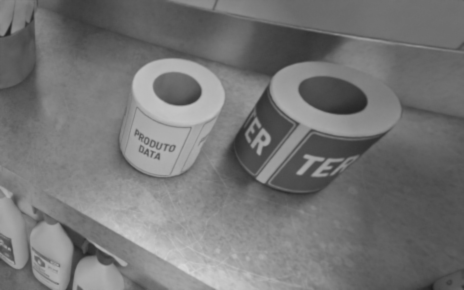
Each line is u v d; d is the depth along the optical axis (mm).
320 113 227
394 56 286
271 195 258
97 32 397
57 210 276
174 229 244
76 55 373
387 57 289
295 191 256
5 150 295
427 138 282
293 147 235
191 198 259
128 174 275
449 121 290
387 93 233
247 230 242
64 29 403
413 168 266
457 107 289
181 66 264
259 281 221
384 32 284
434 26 271
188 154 254
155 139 246
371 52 291
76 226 274
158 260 235
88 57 370
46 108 325
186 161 260
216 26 334
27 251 715
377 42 286
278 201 254
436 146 277
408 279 221
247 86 329
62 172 278
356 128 218
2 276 731
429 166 267
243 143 269
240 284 220
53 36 396
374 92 235
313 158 233
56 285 675
